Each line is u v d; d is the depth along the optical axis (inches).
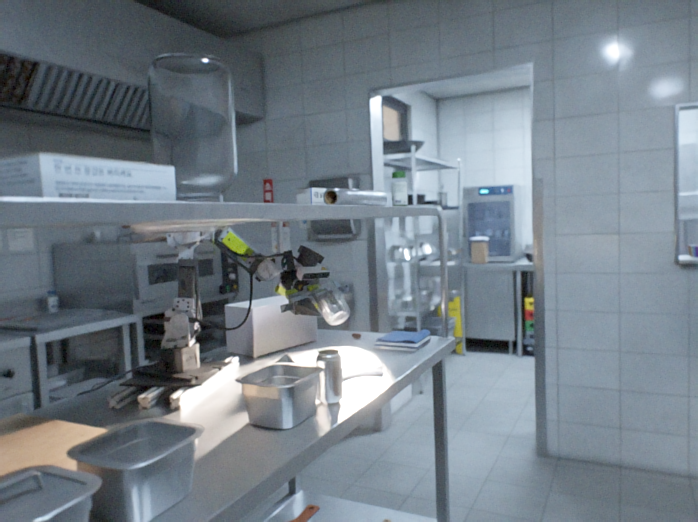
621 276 109.21
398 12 125.31
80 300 126.98
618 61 106.49
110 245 121.16
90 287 125.12
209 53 124.56
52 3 90.50
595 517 93.61
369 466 116.51
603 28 107.19
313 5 128.99
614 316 110.34
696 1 100.18
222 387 58.40
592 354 112.72
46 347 129.04
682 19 101.35
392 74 127.11
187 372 58.02
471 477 109.77
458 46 119.90
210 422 48.05
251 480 36.79
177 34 115.70
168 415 50.28
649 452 109.46
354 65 131.17
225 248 56.28
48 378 109.44
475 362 196.60
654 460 109.17
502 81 208.90
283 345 74.50
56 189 28.27
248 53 137.43
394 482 108.95
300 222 141.17
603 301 111.02
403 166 198.25
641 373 108.98
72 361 131.56
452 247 237.01
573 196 111.97
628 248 108.27
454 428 135.69
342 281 137.19
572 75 110.29
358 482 109.55
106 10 99.90
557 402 116.54
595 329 112.10
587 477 107.87
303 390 46.57
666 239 105.25
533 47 113.13
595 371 112.72
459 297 210.61
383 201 62.73
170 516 32.58
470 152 230.37
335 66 133.41
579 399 114.53
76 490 28.15
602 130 108.67
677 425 106.90
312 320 78.74
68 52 93.05
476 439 128.44
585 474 109.14
